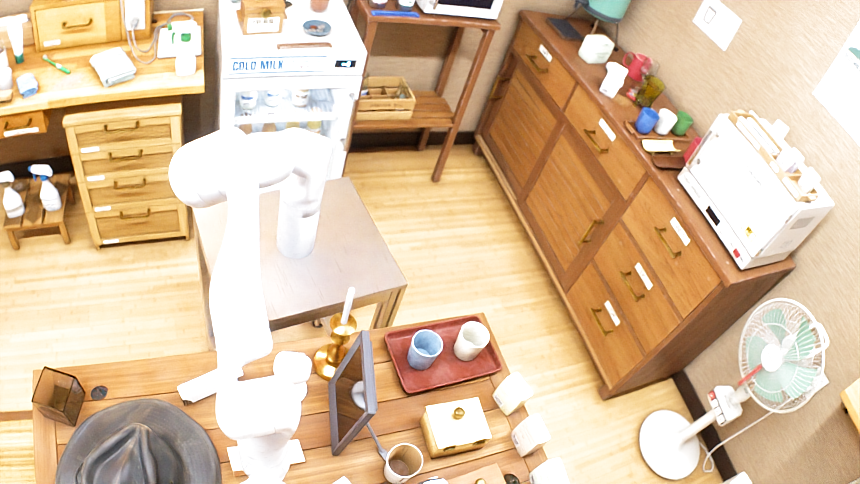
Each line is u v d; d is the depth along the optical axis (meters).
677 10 2.005
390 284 1.316
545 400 2.055
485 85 2.650
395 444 1.055
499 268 2.429
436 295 2.248
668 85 2.137
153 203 1.853
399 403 1.116
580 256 2.173
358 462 1.011
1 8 1.439
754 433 1.845
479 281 2.353
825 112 1.467
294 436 1.011
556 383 2.117
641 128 1.825
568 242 2.246
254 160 0.706
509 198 2.649
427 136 2.737
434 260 2.363
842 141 1.422
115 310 1.811
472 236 2.511
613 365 2.025
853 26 1.286
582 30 2.347
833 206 1.490
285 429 0.626
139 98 1.591
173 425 0.932
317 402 1.069
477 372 1.204
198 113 2.215
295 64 1.638
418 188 2.622
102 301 1.815
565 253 2.272
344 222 1.402
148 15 1.585
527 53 2.330
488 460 1.079
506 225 2.615
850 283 1.446
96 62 1.456
